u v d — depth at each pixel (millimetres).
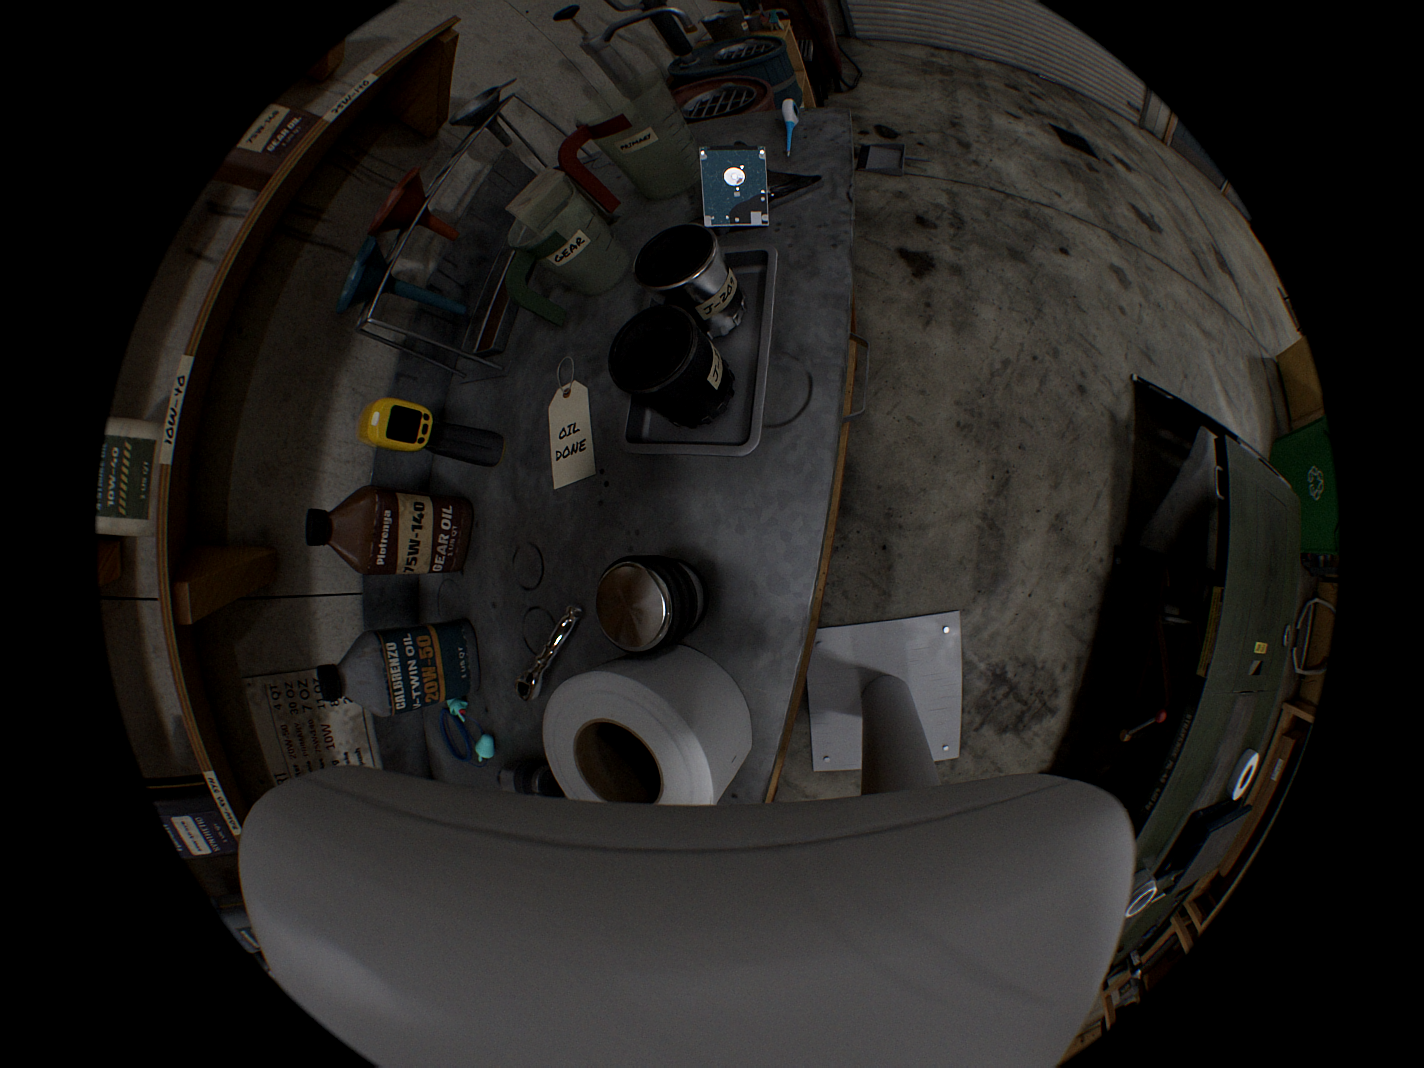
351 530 300
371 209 251
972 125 881
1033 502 954
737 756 287
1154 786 362
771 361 334
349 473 381
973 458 1028
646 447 340
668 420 363
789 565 325
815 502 319
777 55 437
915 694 1057
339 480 367
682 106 487
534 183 334
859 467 1153
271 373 219
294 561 307
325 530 274
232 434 182
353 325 319
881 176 1094
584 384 406
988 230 953
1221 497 326
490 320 479
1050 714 890
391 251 280
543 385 429
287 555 295
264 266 135
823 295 318
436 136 262
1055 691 892
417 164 271
